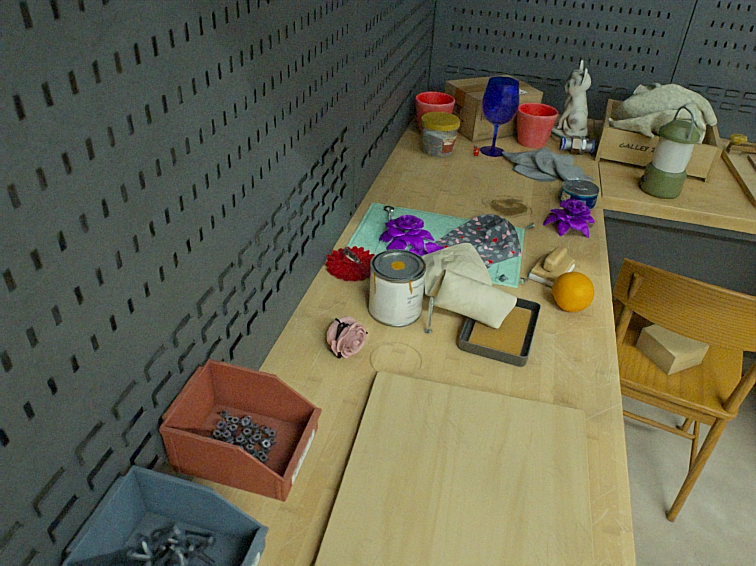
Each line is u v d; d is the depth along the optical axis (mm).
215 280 677
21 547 437
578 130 1607
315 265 1053
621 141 1498
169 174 543
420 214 1269
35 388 423
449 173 1447
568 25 1744
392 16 1255
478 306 929
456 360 911
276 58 723
